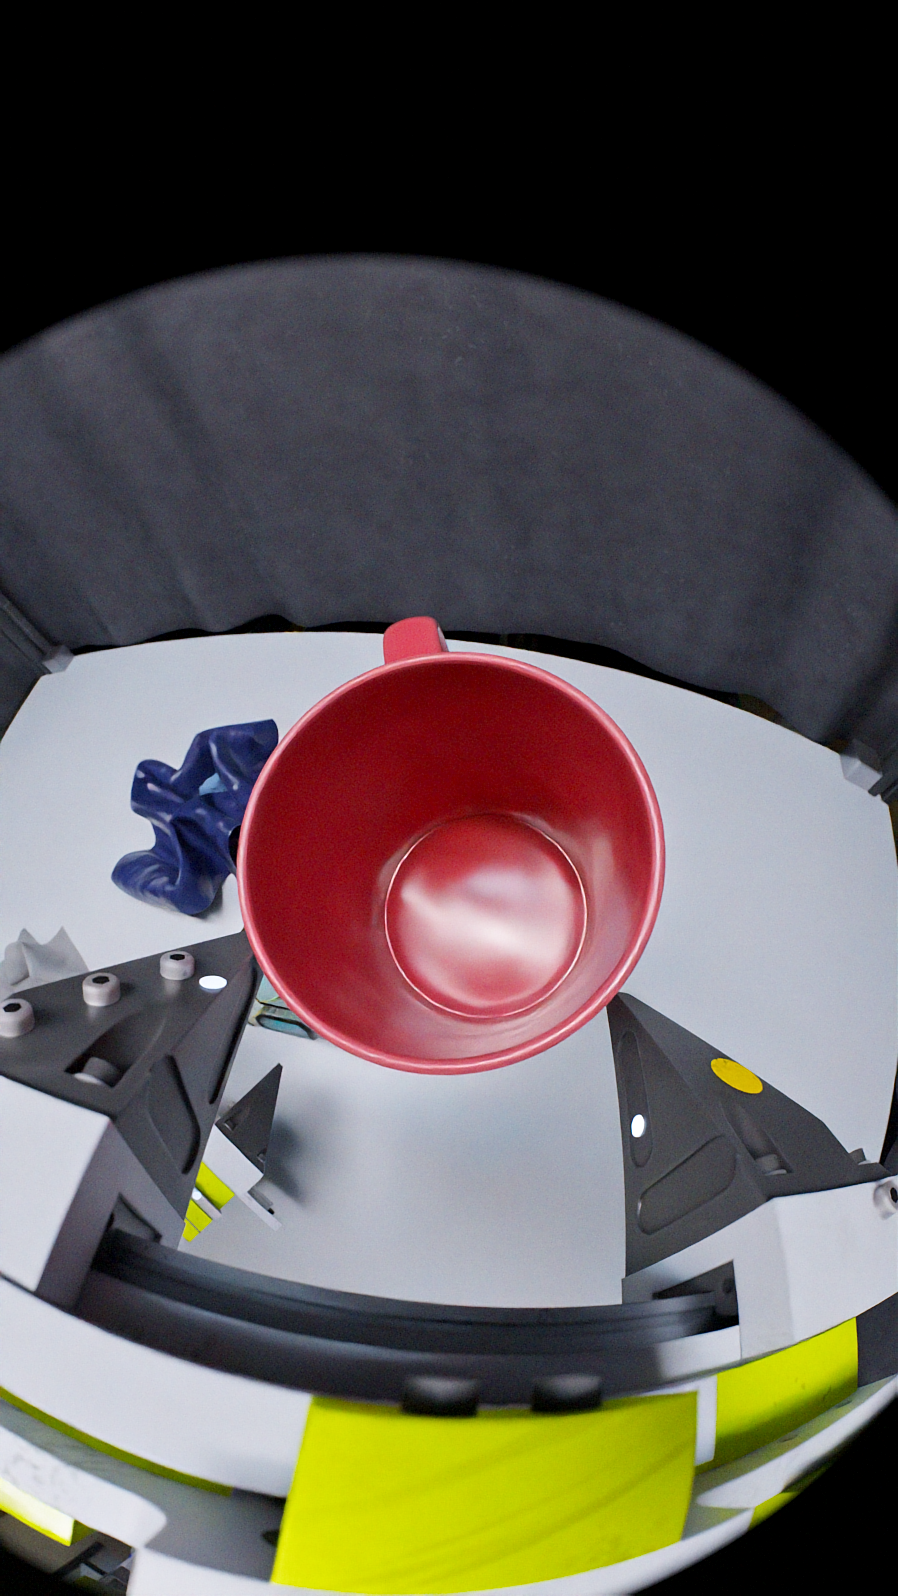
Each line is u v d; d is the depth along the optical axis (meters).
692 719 0.371
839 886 0.297
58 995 0.066
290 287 0.088
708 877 0.334
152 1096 0.056
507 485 0.265
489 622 0.431
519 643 1.107
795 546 0.173
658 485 0.203
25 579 0.473
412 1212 0.325
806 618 0.233
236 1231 0.348
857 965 0.277
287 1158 0.356
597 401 0.153
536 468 0.241
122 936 0.445
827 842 0.309
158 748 0.505
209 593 0.481
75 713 0.578
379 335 0.137
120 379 0.172
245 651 0.519
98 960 0.446
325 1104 0.361
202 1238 0.352
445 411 0.205
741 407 0.084
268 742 0.410
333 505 0.334
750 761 0.346
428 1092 0.347
